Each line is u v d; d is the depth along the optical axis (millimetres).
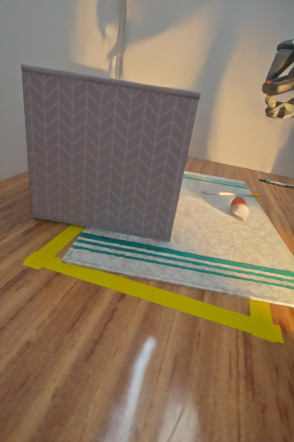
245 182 956
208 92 1079
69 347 283
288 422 248
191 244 503
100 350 285
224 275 431
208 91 1078
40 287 354
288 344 330
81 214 492
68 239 465
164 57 1070
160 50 1064
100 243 461
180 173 438
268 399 265
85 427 221
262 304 388
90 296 353
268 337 335
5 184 635
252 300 393
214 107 1096
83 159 445
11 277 363
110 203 476
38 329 297
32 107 417
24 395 236
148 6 1014
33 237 455
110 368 269
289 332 348
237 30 972
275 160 1116
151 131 413
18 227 476
